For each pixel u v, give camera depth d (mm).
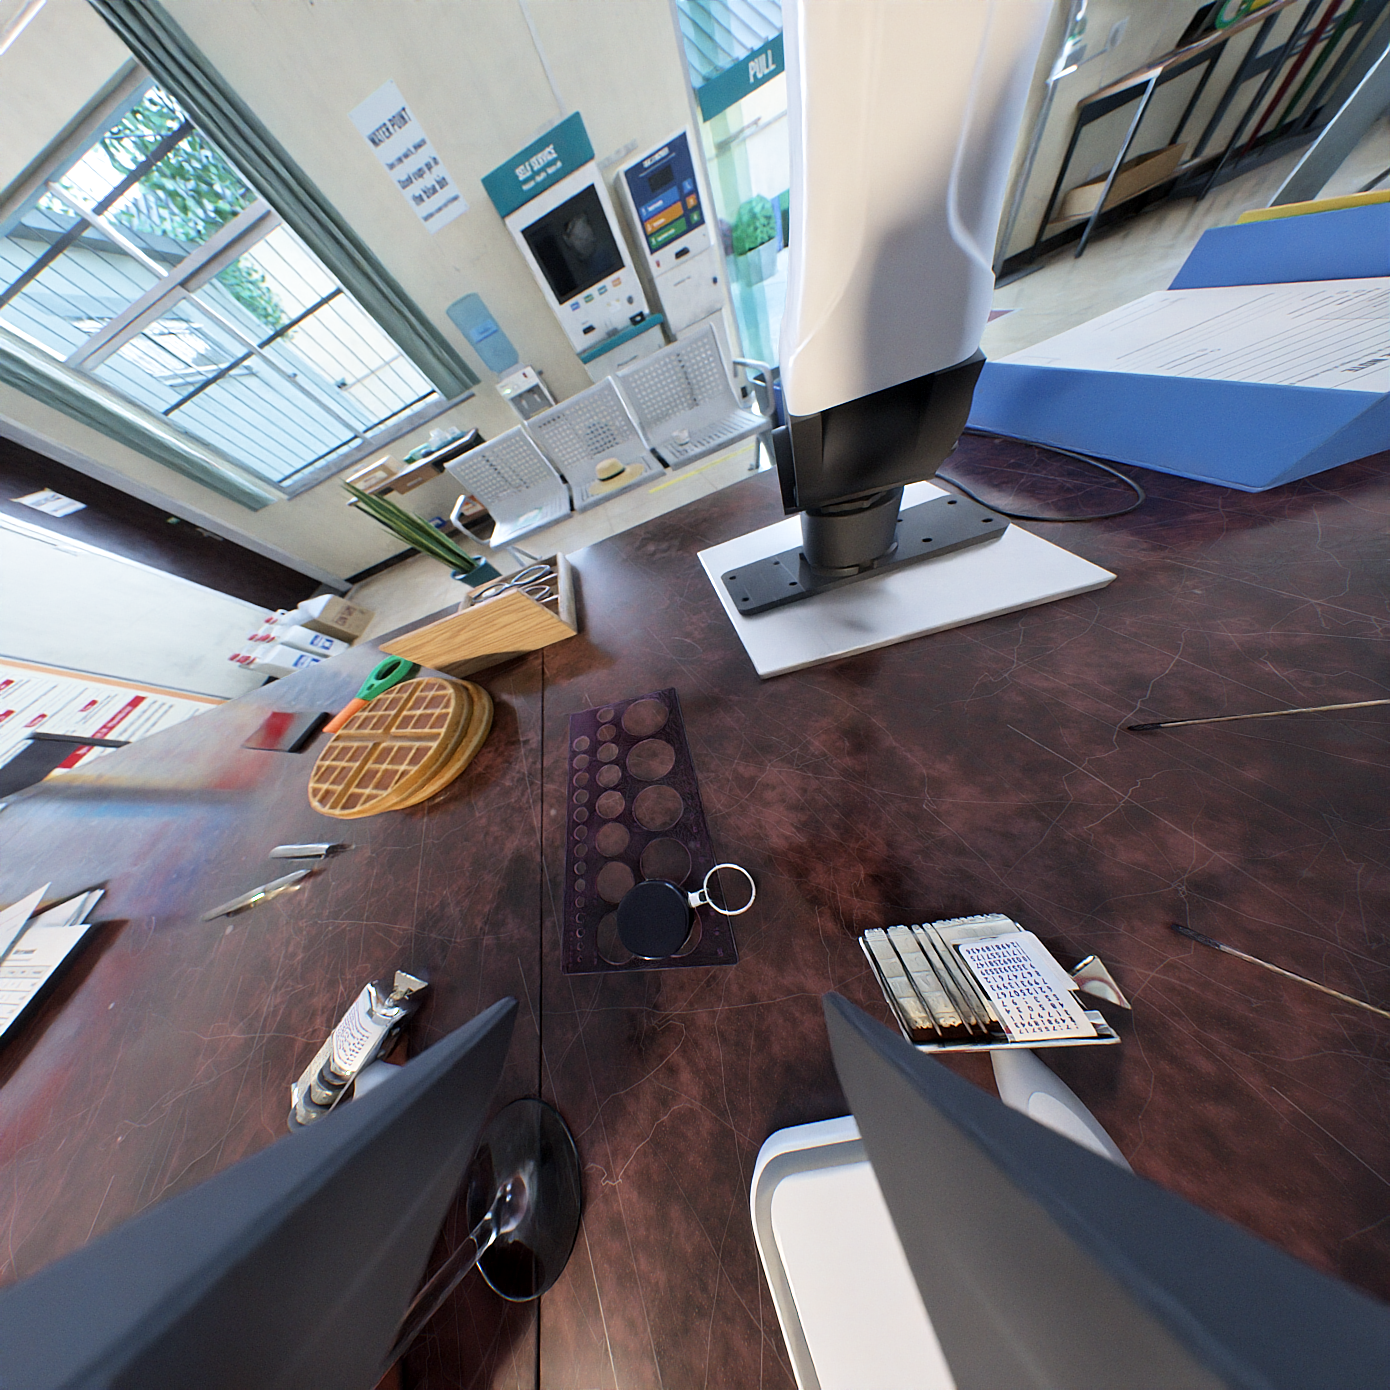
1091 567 197
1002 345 2002
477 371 2535
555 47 1598
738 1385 100
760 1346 103
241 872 319
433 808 282
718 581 309
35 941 351
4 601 1914
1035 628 199
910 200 83
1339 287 246
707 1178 124
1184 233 2036
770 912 163
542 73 1644
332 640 2697
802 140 79
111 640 2174
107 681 1987
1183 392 204
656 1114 138
